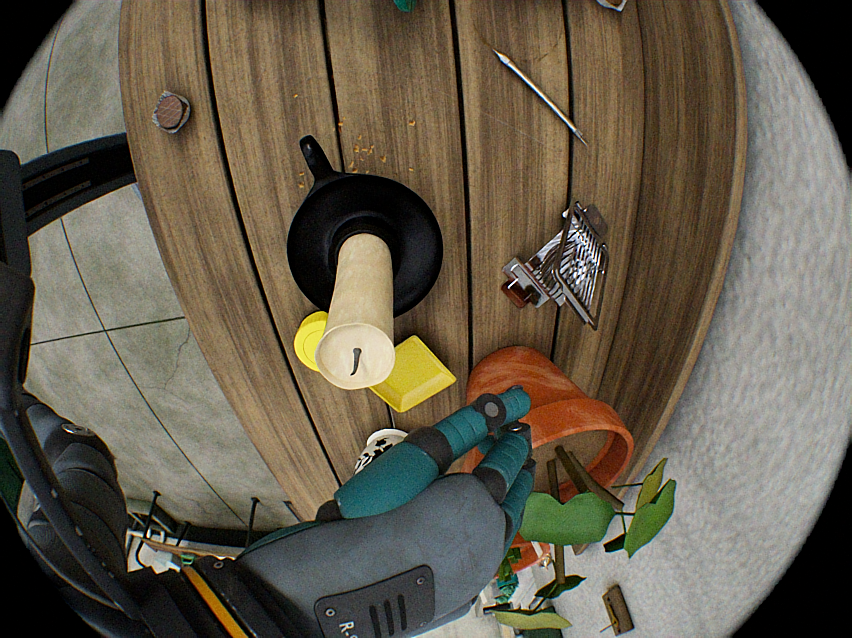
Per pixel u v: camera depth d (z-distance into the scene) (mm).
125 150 595
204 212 292
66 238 1006
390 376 405
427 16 229
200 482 1866
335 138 277
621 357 404
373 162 290
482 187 311
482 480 121
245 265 325
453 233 331
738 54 133
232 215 298
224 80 236
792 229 151
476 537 104
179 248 306
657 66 232
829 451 90
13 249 212
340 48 238
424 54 247
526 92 269
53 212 393
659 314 321
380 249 256
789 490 134
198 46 214
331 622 73
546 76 262
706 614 176
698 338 266
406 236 298
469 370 447
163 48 205
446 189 309
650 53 233
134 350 1322
